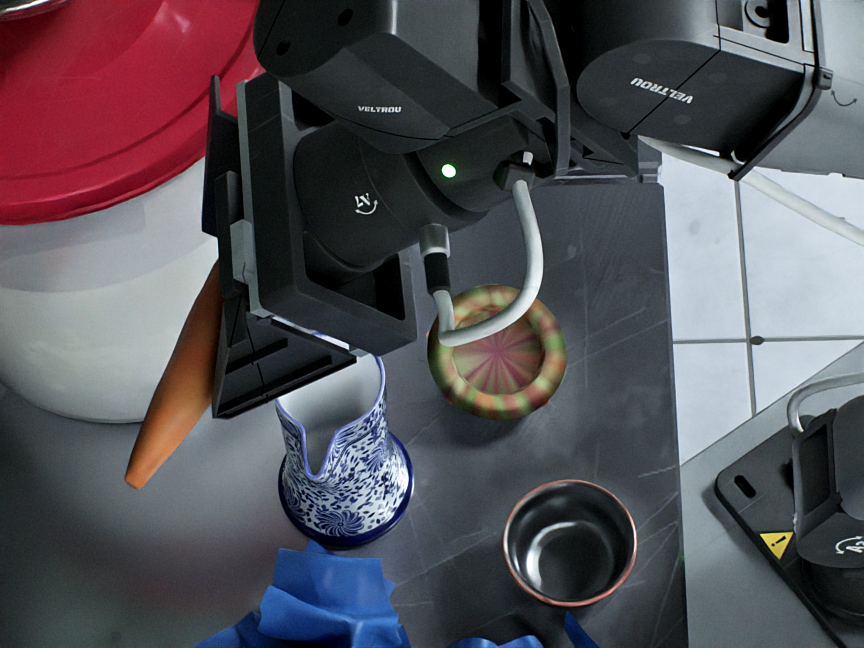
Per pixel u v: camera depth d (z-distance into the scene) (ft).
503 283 3.934
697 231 7.238
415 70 2.298
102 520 3.758
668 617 3.618
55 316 3.453
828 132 2.369
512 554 3.570
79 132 3.101
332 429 3.781
